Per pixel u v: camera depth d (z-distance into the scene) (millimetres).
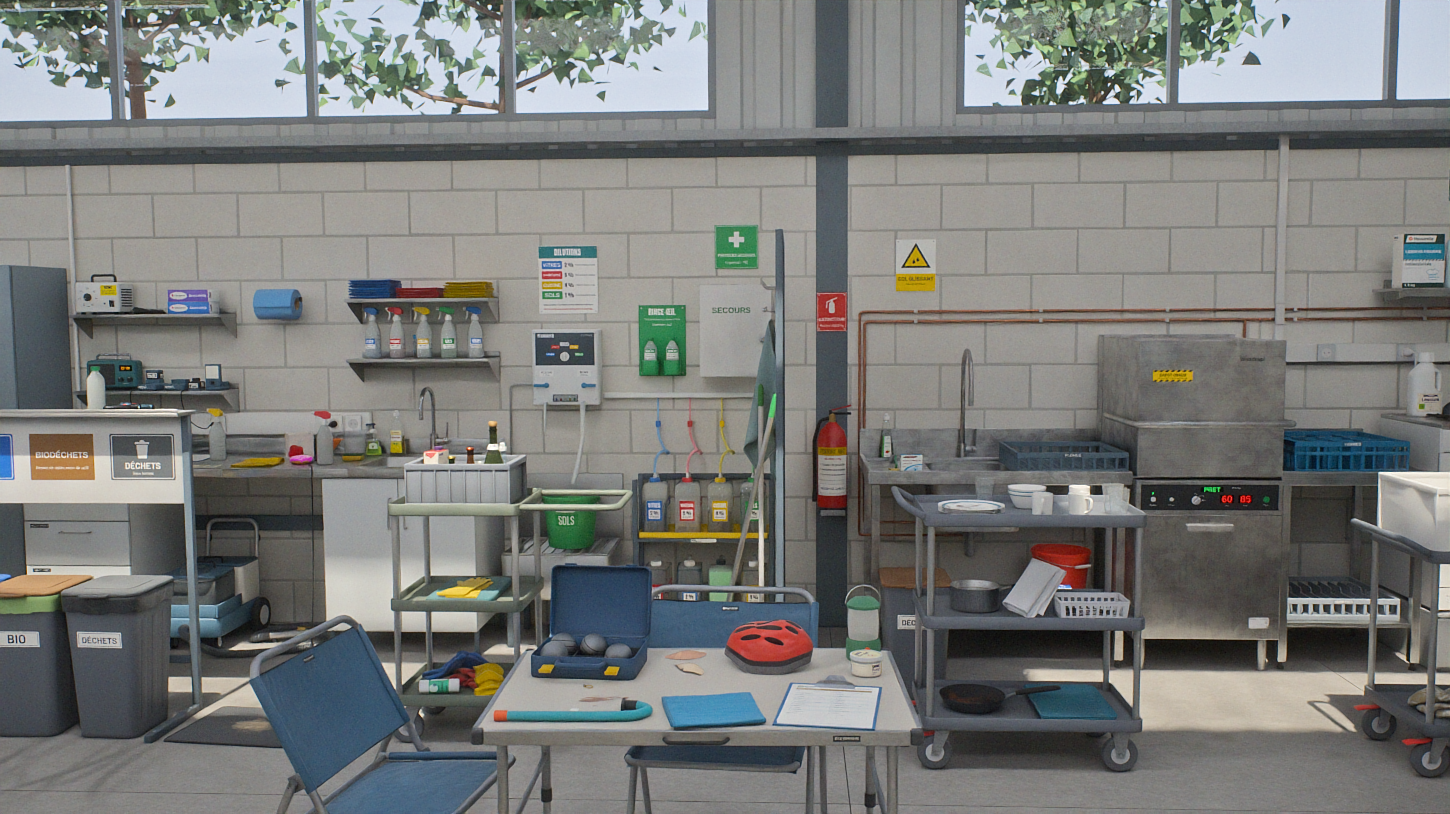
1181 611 5481
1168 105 6111
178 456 4981
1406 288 5759
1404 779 4241
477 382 6350
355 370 6249
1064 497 4666
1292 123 5901
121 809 4051
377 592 5809
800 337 6237
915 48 6142
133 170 6361
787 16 6182
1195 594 5472
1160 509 5449
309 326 6375
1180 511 5446
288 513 6463
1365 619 5568
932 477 5536
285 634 6117
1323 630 6209
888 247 6176
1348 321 6079
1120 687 5297
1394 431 5856
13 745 4663
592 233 6256
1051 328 6163
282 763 4458
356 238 6326
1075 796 4110
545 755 3329
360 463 5978
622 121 6251
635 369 6298
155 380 6325
